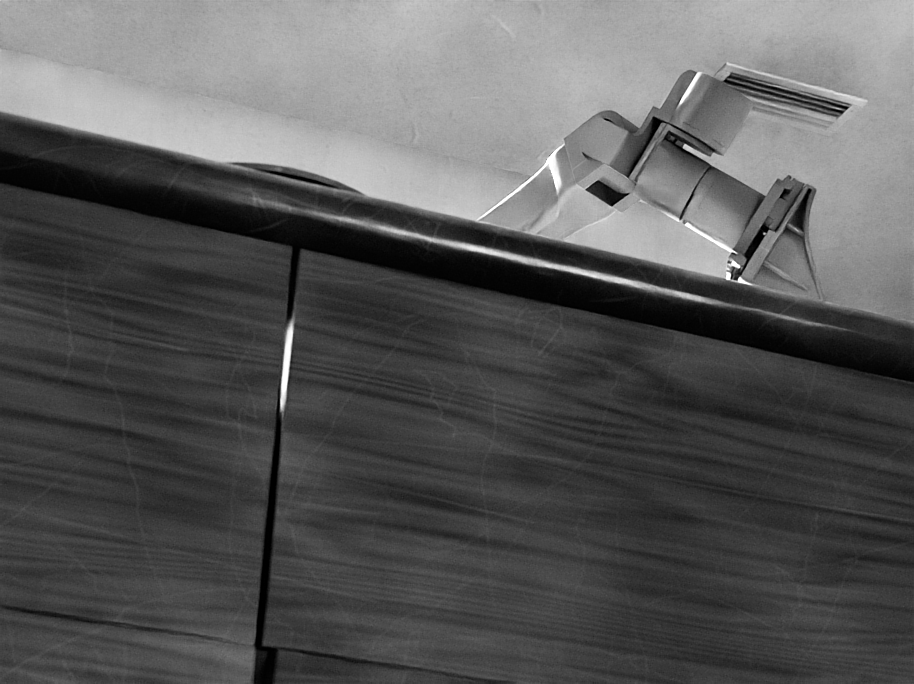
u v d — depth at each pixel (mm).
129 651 746
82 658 739
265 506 806
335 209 860
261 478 811
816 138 3715
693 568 872
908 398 957
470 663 813
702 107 1635
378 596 809
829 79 3529
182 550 785
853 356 945
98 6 3424
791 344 935
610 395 892
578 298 900
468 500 843
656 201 1653
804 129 3674
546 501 857
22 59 3564
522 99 3637
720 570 877
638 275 907
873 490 927
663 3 3339
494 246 884
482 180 3842
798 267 1628
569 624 838
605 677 834
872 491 926
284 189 854
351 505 821
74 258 818
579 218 1740
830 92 3556
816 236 4066
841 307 953
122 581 771
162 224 840
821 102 3595
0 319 795
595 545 858
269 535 808
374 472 831
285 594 794
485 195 3831
